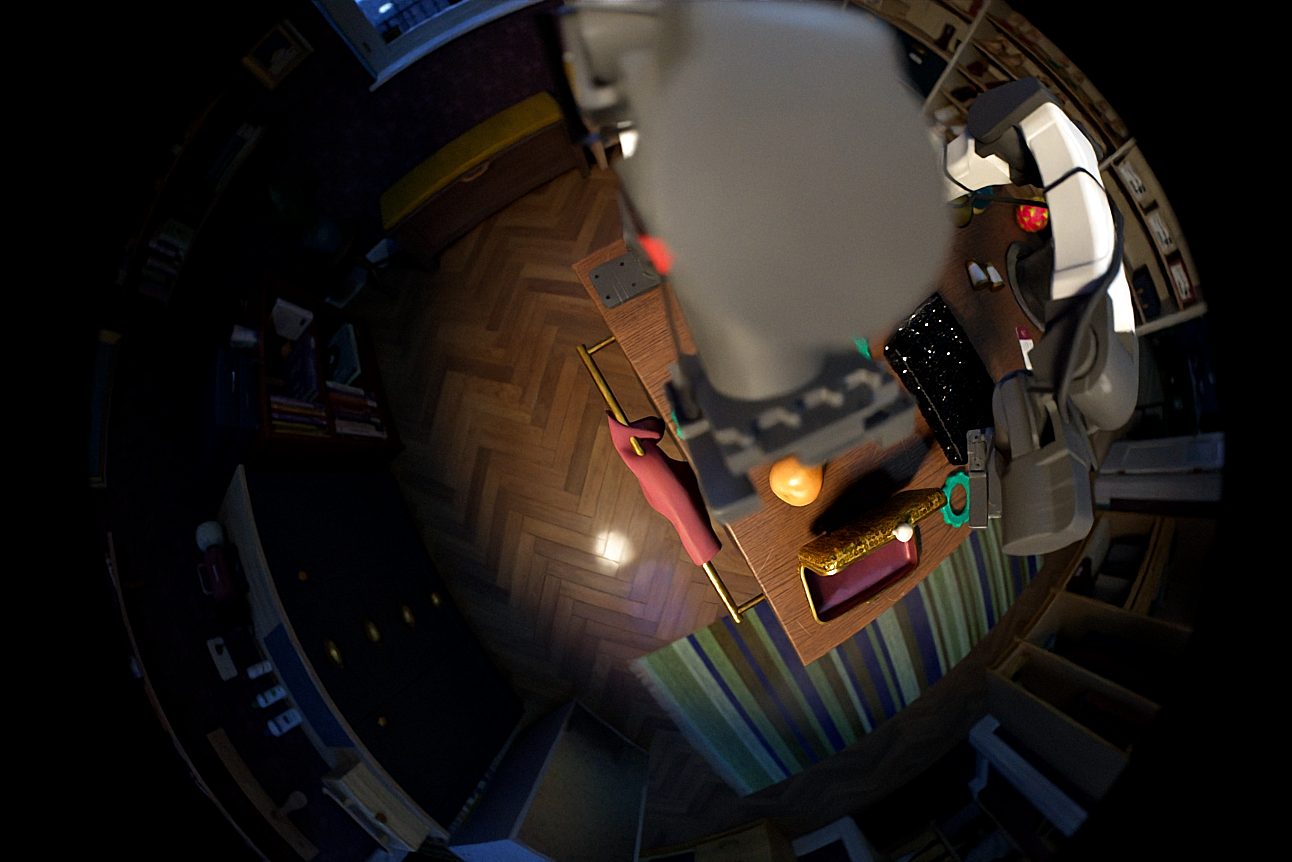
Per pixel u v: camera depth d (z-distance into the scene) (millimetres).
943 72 635
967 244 457
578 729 1188
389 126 786
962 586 1254
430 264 1405
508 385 1420
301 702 491
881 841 1129
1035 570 1208
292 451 808
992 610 1226
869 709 1251
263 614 514
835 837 1064
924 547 443
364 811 350
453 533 1406
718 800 1268
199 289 511
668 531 1358
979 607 1236
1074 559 1155
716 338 131
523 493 1395
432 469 1425
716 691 1307
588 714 1299
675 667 1323
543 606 1370
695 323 134
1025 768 547
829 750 1248
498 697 1191
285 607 543
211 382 463
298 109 355
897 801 1169
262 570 516
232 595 445
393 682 774
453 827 1317
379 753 530
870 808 1185
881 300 51
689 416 183
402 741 641
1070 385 99
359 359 1345
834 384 129
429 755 687
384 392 1454
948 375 394
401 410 1450
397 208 1011
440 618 1196
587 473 1385
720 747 1287
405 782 524
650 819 1277
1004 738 886
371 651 777
